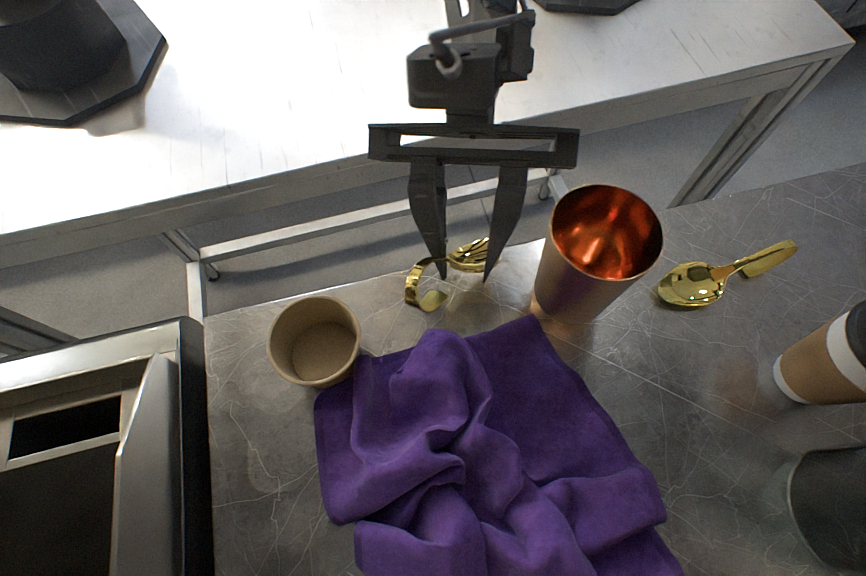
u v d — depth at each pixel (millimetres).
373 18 580
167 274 1449
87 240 491
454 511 320
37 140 502
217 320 417
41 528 317
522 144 548
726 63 538
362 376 365
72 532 315
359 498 328
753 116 663
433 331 383
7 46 471
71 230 470
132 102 524
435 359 361
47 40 478
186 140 500
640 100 531
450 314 417
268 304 423
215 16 586
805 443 366
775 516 345
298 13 586
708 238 446
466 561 312
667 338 404
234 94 528
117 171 483
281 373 347
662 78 529
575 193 338
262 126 506
